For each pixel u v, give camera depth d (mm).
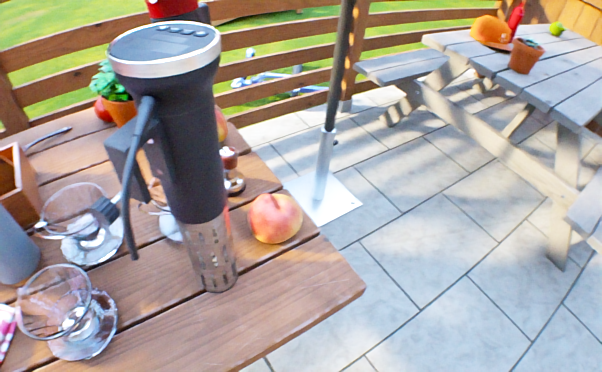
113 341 381
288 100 1861
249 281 462
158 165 256
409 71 1713
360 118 2123
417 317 1193
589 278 1334
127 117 595
